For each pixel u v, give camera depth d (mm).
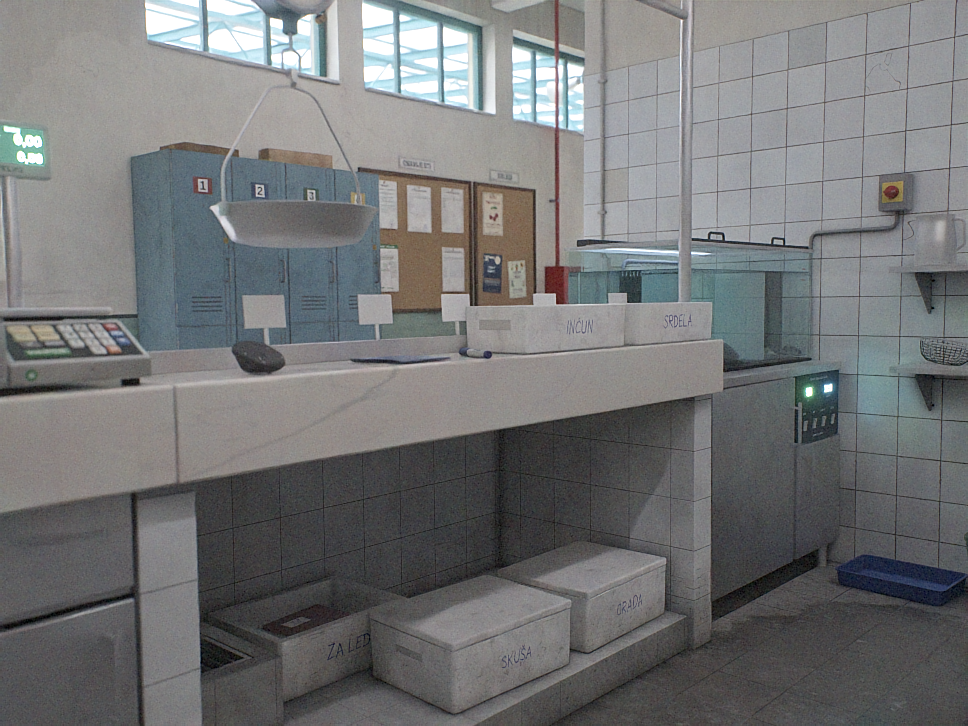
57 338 1366
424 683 2165
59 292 4327
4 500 1245
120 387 1380
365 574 2791
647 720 2281
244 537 2471
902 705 2361
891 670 2578
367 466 2778
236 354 1609
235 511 2447
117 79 4488
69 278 4358
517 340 2072
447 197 6144
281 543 2560
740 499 2951
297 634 2207
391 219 5787
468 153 6308
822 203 3561
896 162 3368
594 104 4260
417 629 2172
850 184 3485
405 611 2293
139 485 1384
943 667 2598
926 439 3358
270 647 2177
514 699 2178
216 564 2412
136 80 4558
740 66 3757
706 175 3891
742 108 3762
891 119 3371
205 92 4833
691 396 2581
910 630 2880
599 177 4266
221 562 2423
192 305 4397
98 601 1539
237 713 1970
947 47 3232
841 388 3556
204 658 2055
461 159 6260
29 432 1264
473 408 1918
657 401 2449
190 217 4371
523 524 3161
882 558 3460
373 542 2809
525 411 2044
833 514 3516
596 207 4289
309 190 4864
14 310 1378
